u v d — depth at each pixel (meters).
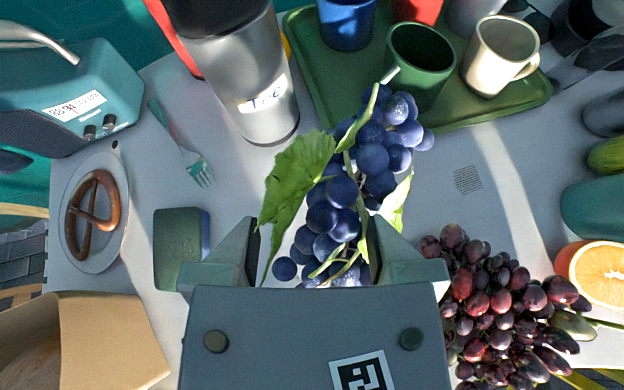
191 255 0.305
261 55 0.207
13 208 0.744
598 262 0.244
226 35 0.172
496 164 0.325
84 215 0.328
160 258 0.308
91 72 0.258
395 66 0.272
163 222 0.317
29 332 0.293
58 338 0.236
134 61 0.598
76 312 0.197
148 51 0.596
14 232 1.261
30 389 0.217
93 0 0.420
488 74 0.290
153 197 0.361
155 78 0.412
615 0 0.316
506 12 0.384
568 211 0.284
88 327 0.203
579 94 0.334
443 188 0.326
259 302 0.070
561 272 0.254
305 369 0.057
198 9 0.141
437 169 0.332
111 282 0.340
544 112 0.333
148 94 0.406
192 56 0.197
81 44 0.270
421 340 0.058
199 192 0.355
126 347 0.240
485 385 0.242
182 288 0.089
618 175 0.256
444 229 0.262
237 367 0.057
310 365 0.058
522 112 0.337
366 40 0.360
